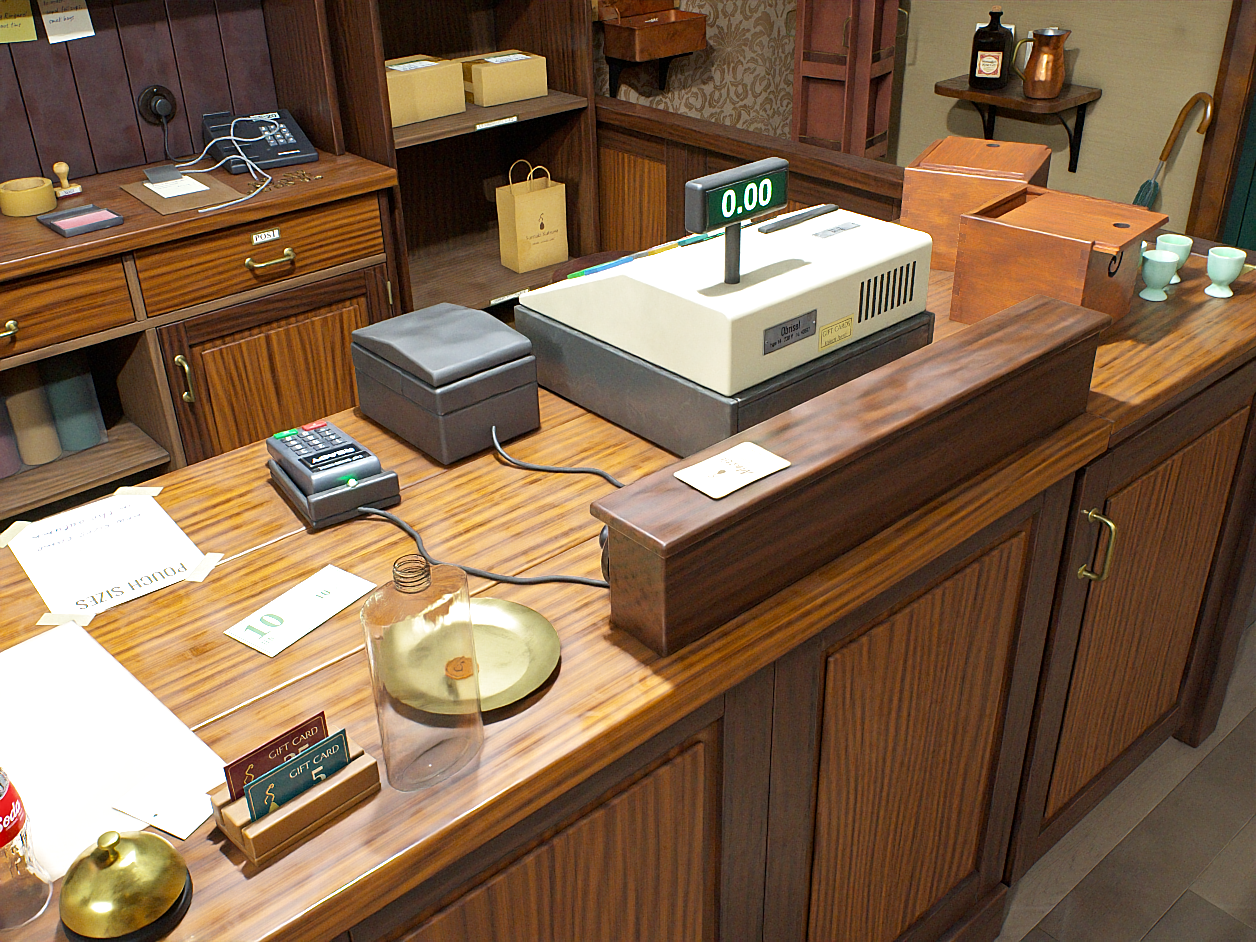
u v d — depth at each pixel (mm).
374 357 1423
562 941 1133
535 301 1516
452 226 3216
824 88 3570
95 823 921
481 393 1377
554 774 973
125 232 2224
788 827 1344
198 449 2501
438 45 2997
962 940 1806
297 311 2540
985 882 1823
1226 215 3238
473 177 3205
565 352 1494
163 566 1225
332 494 1266
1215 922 1926
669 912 1244
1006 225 1616
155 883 820
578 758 986
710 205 1243
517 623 1119
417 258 3179
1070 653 1721
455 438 1376
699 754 1175
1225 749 2265
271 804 889
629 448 1419
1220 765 2229
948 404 1223
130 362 2484
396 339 1393
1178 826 2103
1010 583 1510
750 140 2608
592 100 2910
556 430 1463
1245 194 3191
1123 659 1887
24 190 2306
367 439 1454
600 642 1101
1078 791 1994
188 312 2381
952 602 1422
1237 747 2269
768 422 1188
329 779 915
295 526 1286
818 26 3502
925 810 1585
